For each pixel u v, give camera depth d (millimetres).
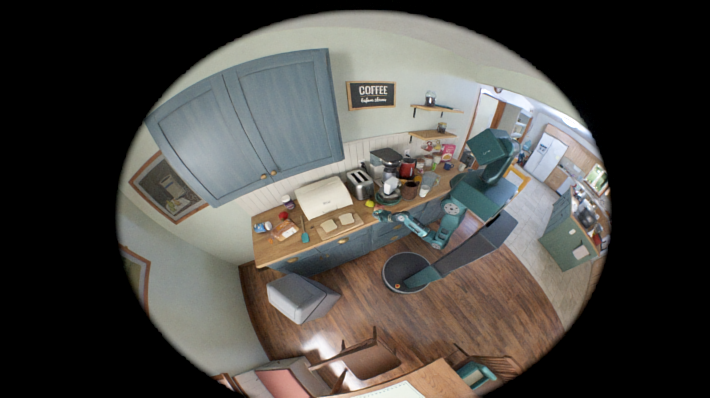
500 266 1541
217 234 1125
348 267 1749
